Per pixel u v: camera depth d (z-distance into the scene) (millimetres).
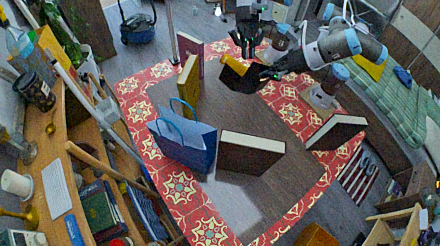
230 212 517
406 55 2004
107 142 941
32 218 245
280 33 743
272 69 480
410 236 534
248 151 412
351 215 1191
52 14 613
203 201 533
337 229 1134
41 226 250
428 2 1096
